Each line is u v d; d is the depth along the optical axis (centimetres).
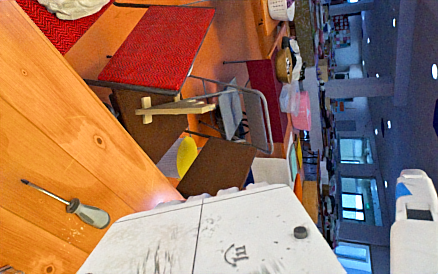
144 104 111.0
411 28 594.1
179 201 17.3
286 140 243.4
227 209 10.6
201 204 11.4
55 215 47.3
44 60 46.9
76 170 51.4
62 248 48.2
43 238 45.3
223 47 306.8
